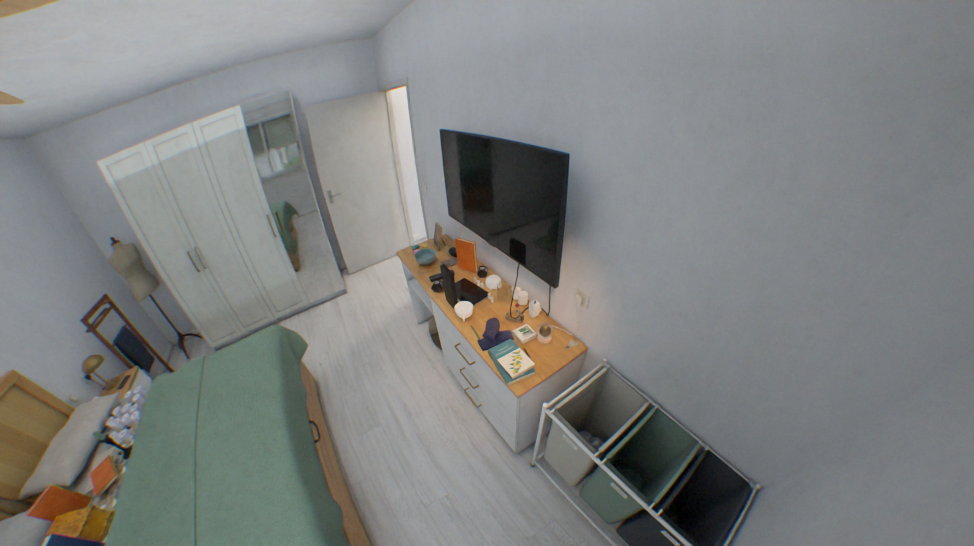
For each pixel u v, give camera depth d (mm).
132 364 1527
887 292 323
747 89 461
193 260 1825
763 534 487
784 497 532
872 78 234
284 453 998
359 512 1330
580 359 1443
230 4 728
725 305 747
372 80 2572
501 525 1317
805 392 545
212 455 901
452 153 1516
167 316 2154
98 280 1340
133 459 706
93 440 705
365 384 2130
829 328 463
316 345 2450
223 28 915
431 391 2096
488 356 1387
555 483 1426
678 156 715
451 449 1724
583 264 1250
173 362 2094
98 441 737
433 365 2295
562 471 1325
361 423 1850
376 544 1181
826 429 487
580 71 846
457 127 1661
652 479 1212
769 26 342
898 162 249
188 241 1733
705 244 748
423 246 2195
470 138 1315
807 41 298
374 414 1918
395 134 2951
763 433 691
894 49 186
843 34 239
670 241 854
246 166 1846
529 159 1048
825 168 382
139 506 588
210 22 793
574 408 1323
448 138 1489
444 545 1215
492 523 1328
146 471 715
